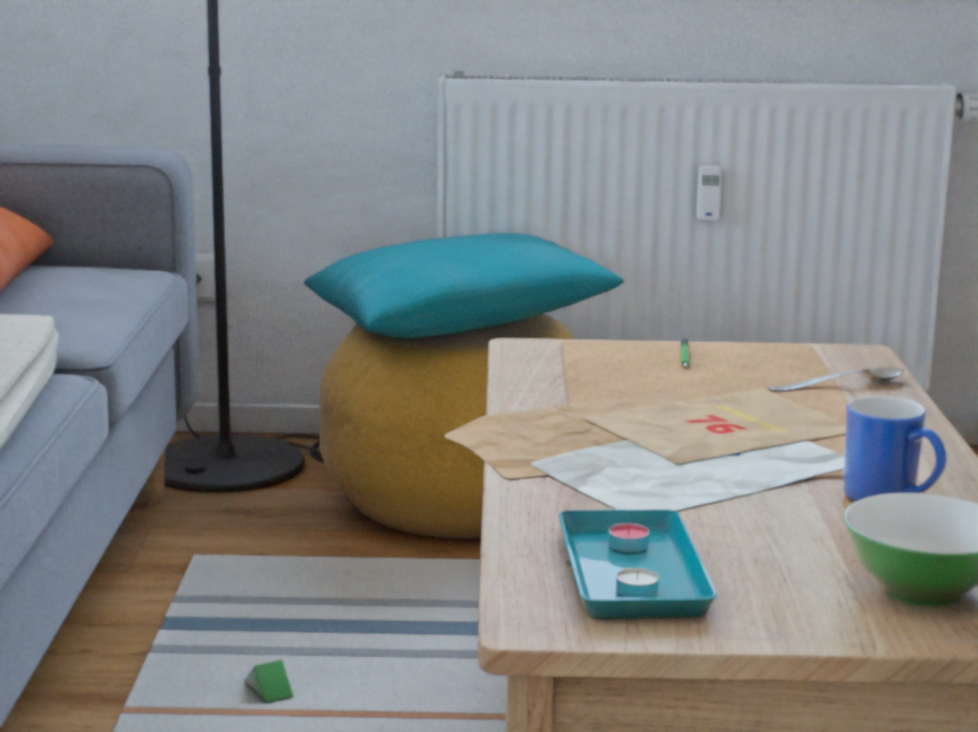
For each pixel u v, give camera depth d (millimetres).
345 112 3167
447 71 3144
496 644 1452
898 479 1752
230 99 3162
